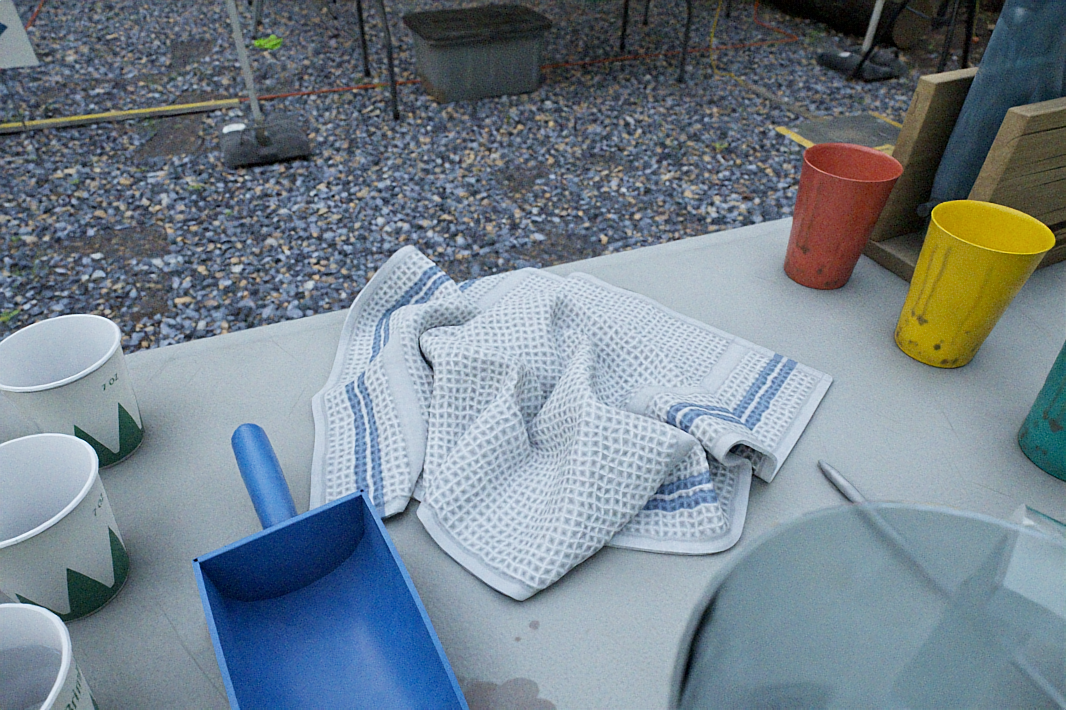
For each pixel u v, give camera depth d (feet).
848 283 2.089
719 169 8.588
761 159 8.801
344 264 6.672
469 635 1.194
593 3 15.315
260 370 1.732
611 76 11.323
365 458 1.467
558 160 8.697
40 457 1.194
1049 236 1.595
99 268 6.581
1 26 6.644
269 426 1.580
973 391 1.712
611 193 7.969
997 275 1.569
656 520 1.376
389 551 1.116
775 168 8.617
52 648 0.967
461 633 1.196
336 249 6.934
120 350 1.408
